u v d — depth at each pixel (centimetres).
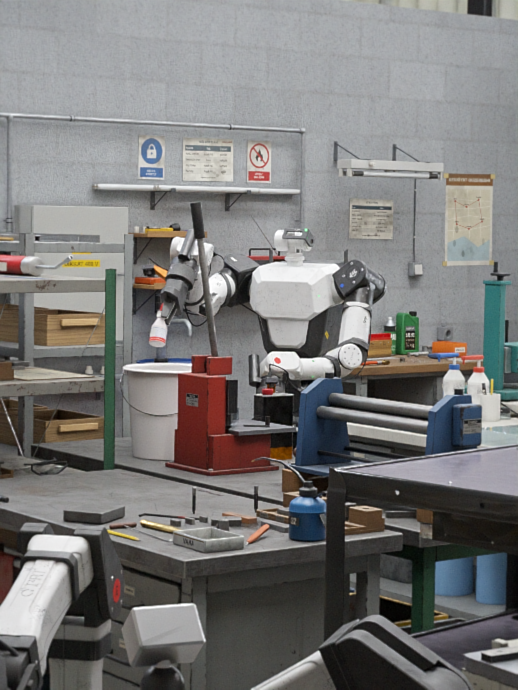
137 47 839.1
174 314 526.1
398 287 946.9
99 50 826.8
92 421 577.9
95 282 493.6
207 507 434.2
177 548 379.7
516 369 708.2
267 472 495.8
